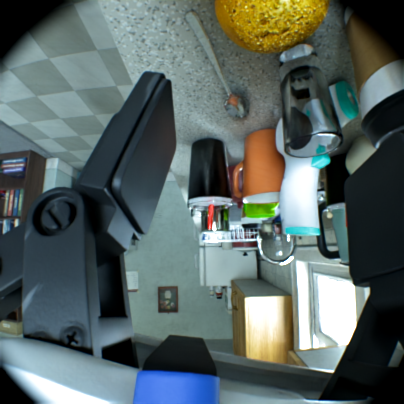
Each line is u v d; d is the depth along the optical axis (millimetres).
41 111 1584
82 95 1460
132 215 54
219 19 132
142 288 2860
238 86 224
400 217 50
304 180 231
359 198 69
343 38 158
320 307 1214
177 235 2968
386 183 57
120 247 56
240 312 1615
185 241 2953
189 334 2758
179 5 137
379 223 58
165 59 186
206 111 267
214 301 2822
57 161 2453
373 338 53
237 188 378
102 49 1100
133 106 50
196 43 171
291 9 108
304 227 223
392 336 53
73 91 1409
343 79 207
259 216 620
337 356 568
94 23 934
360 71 119
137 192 53
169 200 3048
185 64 193
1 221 2114
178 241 2954
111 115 1729
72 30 950
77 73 1252
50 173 2445
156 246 2947
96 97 1497
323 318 1260
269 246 1919
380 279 55
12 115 1575
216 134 323
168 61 189
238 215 1380
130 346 52
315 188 233
